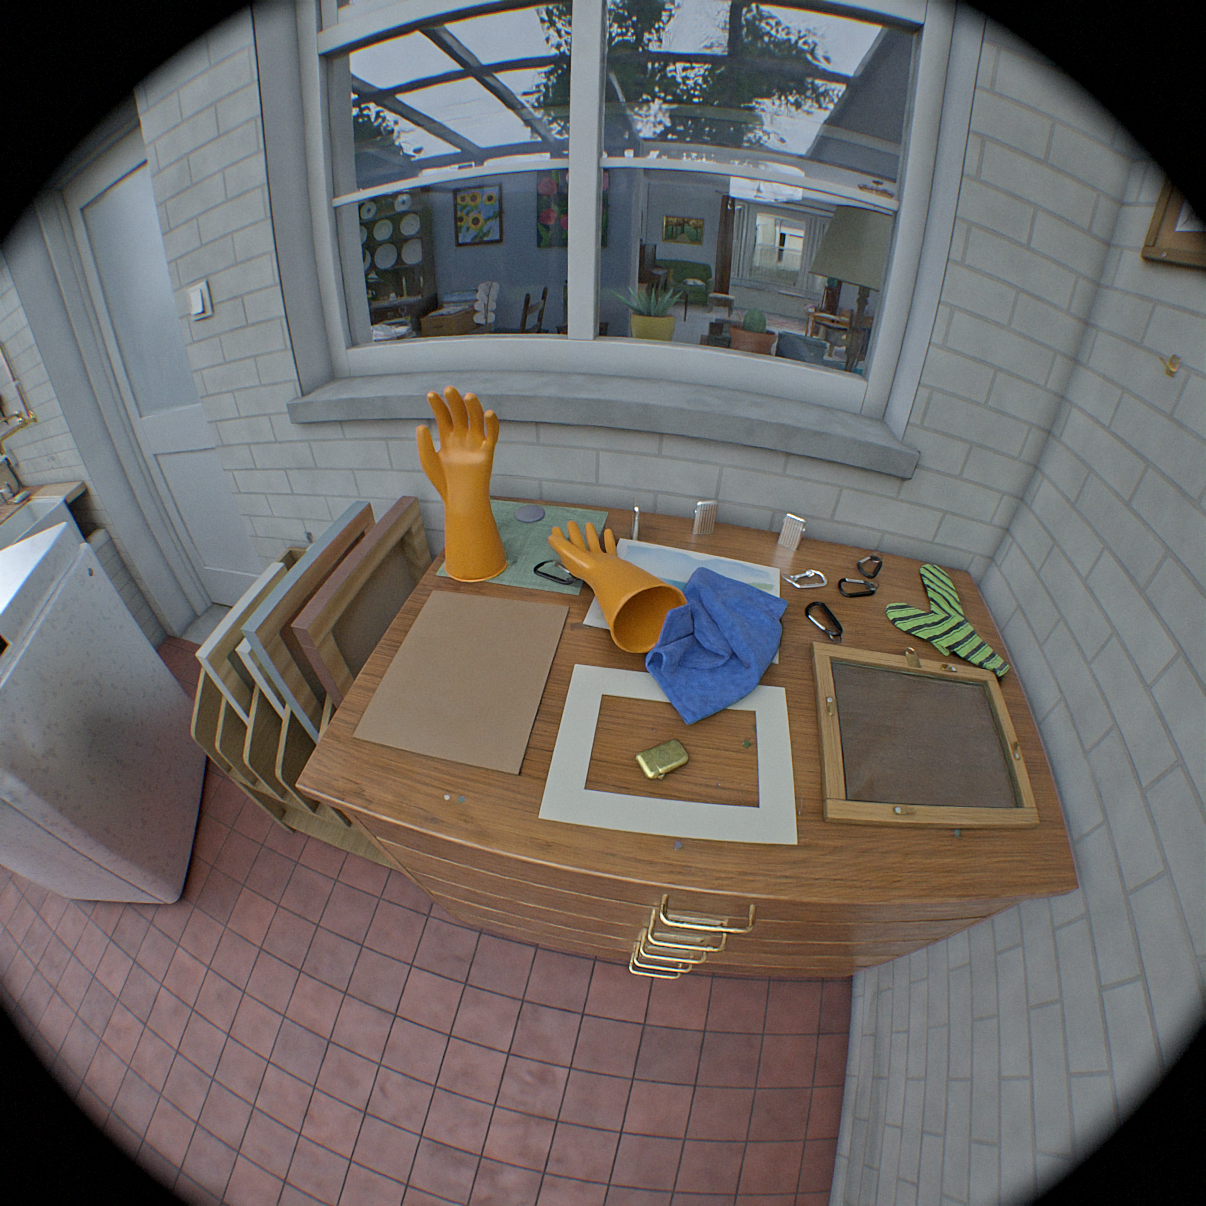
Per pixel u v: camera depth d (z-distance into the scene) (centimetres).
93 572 87.9
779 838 48.7
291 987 91.2
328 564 86.3
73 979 68.3
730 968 92.2
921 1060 58.2
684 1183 63.1
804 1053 86.6
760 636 66.2
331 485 103.3
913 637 71.4
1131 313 35.7
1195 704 29.7
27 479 125.1
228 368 83.1
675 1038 92.5
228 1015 79.9
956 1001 58.0
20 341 73.6
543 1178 63.9
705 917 59.9
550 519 90.7
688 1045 91.0
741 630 65.1
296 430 93.6
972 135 34.0
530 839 48.7
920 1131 46.5
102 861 72.9
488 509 72.6
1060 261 41.5
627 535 87.7
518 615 72.1
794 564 83.6
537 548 84.1
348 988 94.8
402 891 117.3
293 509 110.5
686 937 70.6
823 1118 72.3
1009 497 73.1
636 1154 69.5
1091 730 48.5
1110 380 43.7
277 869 115.6
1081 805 46.9
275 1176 51.1
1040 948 44.5
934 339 59.3
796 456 80.4
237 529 159.7
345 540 90.5
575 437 86.5
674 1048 90.5
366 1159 60.9
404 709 59.4
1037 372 55.8
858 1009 90.3
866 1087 69.7
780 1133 71.0
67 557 78.3
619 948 88.7
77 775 70.0
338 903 111.8
